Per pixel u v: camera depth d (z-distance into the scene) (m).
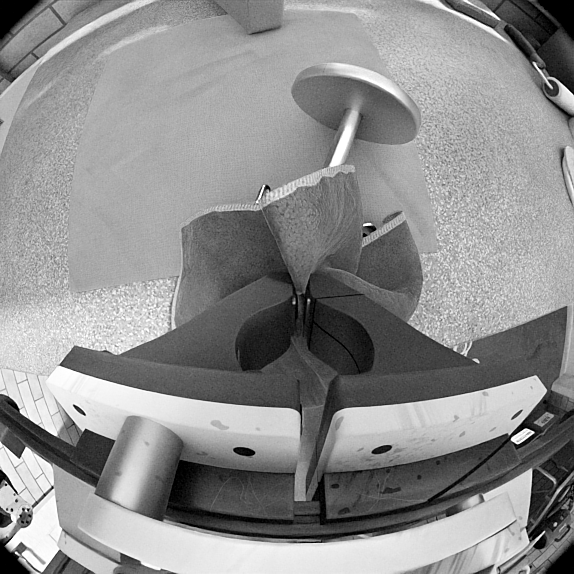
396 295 0.107
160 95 0.133
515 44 0.140
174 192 0.137
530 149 0.146
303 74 0.084
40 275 0.135
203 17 0.129
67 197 0.134
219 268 0.114
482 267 0.148
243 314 0.067
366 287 0.105
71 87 0.126
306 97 0.104
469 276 0.147
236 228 0.118
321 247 0.094
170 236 0.139
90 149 0.132
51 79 0.122
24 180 0.129
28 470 0.438
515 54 0.141
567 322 1.148
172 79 0.132
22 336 0.136
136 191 0.136
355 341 0.068
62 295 0.137
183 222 0.132
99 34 0.121
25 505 0.110
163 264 0.139
